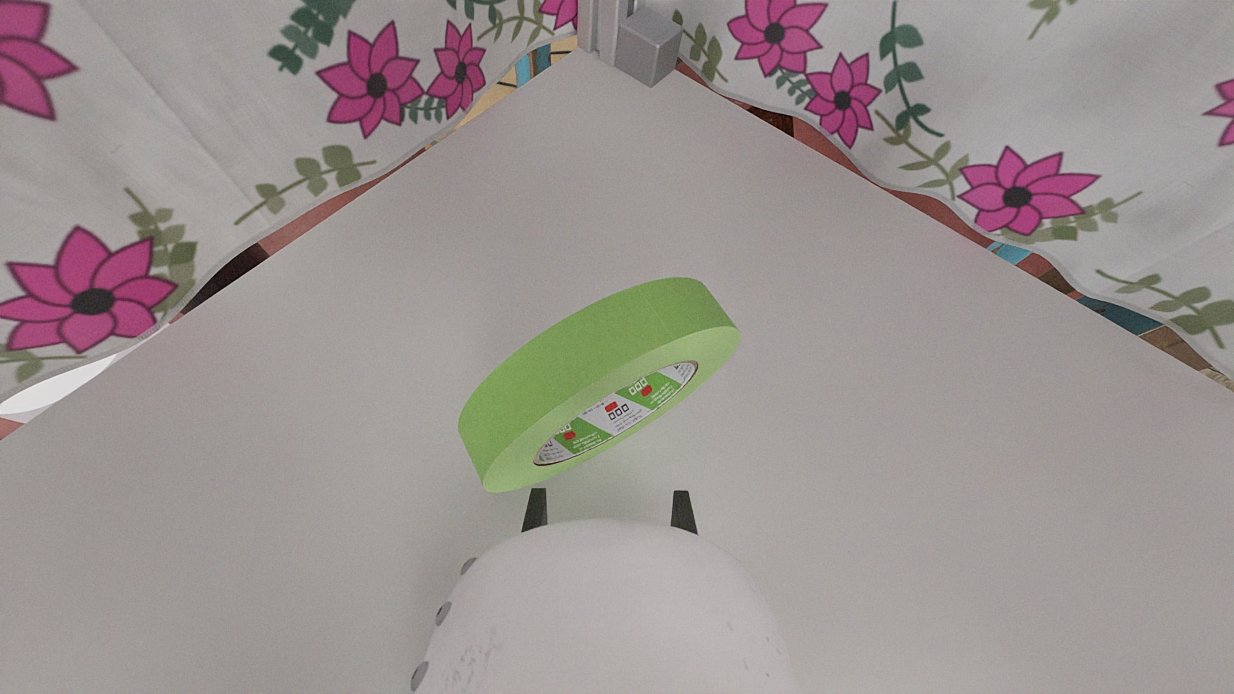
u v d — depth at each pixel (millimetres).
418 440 251
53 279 213
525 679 71
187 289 270
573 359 147
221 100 232
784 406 278
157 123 220
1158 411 299
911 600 238
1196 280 299
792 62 354
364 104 283
